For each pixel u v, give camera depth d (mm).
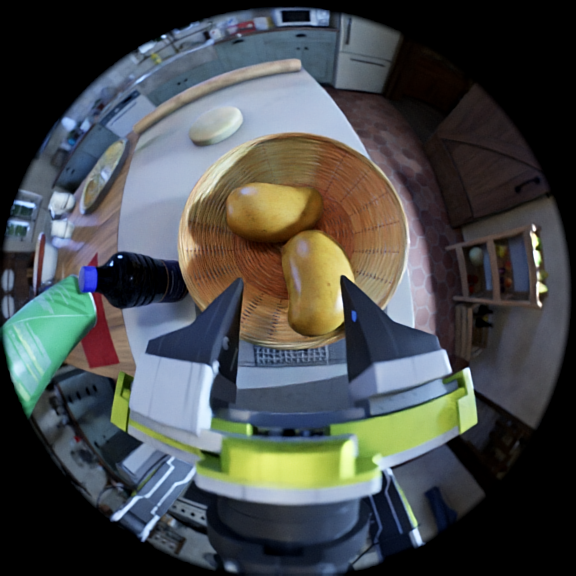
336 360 228
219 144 234
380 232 178
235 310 97
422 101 869
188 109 238
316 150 169
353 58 470
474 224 803
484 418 939
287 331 179
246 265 228
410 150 992
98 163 250
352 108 1016
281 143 167
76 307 82
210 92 225
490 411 924
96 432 699
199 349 66
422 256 1043
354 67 597
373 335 67
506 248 477
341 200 209
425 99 775
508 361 495
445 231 1007
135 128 215
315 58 568
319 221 217
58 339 54
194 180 240
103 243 267
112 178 250
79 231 286
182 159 241
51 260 280
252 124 228
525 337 349
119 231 260
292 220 168
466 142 432
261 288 228
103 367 284
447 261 1017
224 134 219
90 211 264
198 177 239
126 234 257
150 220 250
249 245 225
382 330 68
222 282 200
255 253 227
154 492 107
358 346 74
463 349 897
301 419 58
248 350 238
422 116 916
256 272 229
